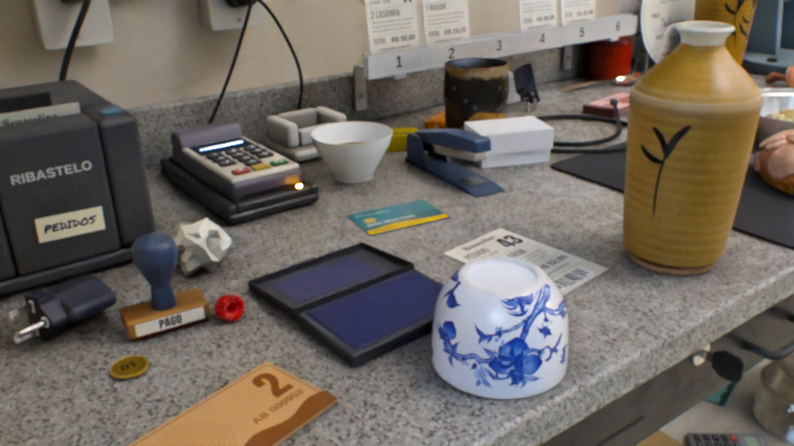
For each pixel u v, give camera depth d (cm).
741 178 54.8
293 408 42.5
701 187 53.7
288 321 52.4
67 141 55.0
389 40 89.0
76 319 50.4
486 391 43.5
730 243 63.1
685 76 52.2
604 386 46.2
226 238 60.4
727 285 56.1
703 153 52.5
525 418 42.1
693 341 51.9
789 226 65.4
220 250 59.0
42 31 77.9
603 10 138.4
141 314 50.4
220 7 88.8
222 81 96.8
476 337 42.7
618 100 105.5
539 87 119.5
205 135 79.5
